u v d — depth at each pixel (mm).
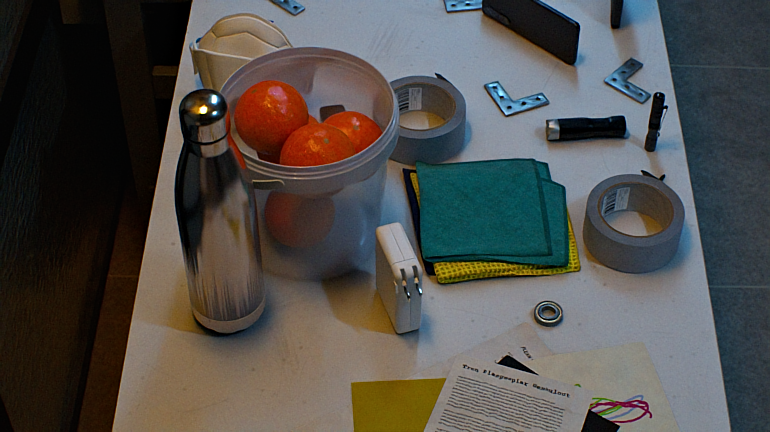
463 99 1653
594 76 1750
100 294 2414
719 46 2910
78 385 2256
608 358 1446
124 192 2619
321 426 1390
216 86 1659
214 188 1312
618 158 1650
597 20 1826
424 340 1465
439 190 1580
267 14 1834
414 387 1423
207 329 1475
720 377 1429
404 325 1457
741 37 2932
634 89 1727
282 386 1425
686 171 1635
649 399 1410
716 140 2714
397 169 1637
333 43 1793
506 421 1390
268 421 1395
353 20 1825
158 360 1447
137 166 2220
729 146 2702
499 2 1796
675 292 1508
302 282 1520
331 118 1479
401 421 1394
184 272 1529
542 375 1430
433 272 1526
